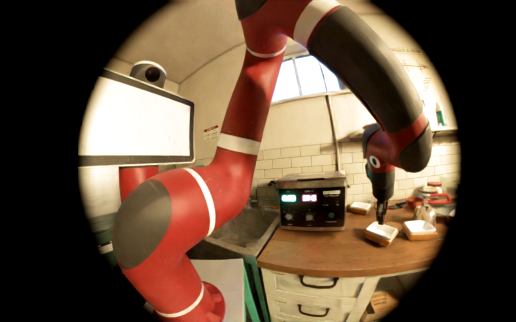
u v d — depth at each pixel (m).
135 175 0.136
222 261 0.391
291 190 0.557
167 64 1.042
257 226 0.927
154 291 0.096
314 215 0.521
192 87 1.371
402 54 0.498
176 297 0.121
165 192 0.121
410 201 0.452
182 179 0.151
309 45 0.125
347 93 0.733
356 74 0.114
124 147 0.124
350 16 0.072
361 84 0.120
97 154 0.084
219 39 0.932
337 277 0.293
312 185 0.525
